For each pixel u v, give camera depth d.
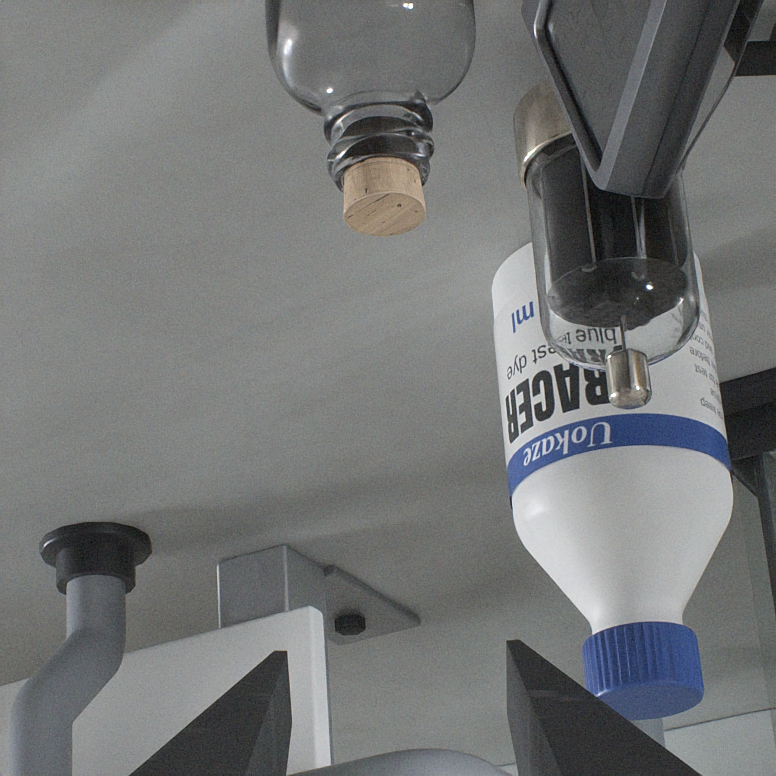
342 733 1.011
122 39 0.521
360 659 0.922
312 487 0.761
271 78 0.539
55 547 0.782
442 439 0.733
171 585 0.834
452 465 0.752
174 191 0.583
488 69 0.542
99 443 0.718
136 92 0.541
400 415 0.714
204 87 0.541
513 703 0.253
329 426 0.718
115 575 0.778
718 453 0.591
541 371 0.597
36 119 0.549
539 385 0.596
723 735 1.022
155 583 0.831
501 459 0.750
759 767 1.008
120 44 0.523
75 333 0.650
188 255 0.613
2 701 0.826
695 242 0.625
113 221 0.595
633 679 0.568
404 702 0.977
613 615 0.580
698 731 1.028
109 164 0.569
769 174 0.595
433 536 0.808
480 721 1.008
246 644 0.782
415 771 0.689
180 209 0.591
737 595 0.883
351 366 0.681
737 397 0.705
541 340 0.600
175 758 0.229
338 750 1.034
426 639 0.906
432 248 0.619
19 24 0.514
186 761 0.228
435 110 0.557
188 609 0.858
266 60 0.532
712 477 0.586
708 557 0.593
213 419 0.708
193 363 0.672
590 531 0.580
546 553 0.592
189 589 0.839
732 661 0.955
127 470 0.739
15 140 0.557
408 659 0.926
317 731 0.756
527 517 0.593
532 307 0.606
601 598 0.582
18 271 0.615
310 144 0.567
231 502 0.768
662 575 0.580
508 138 0.570
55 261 0.612
